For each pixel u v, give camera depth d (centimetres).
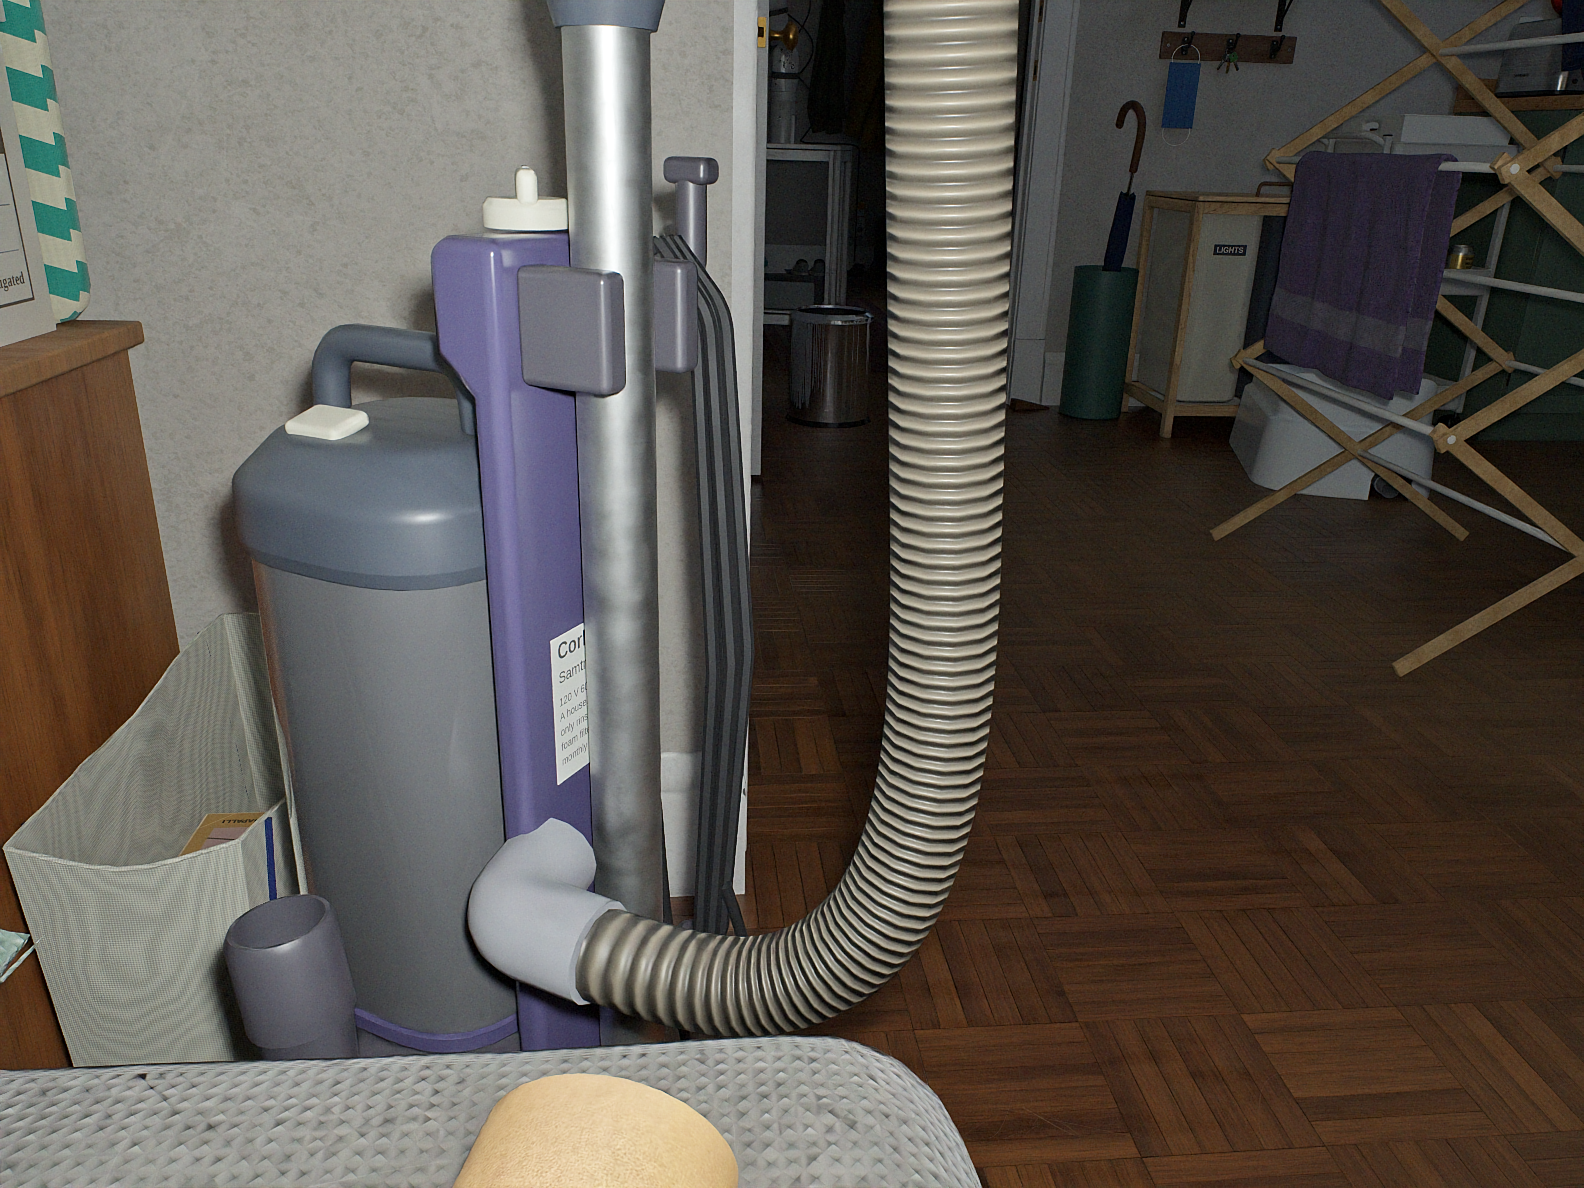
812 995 42.1
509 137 96.0
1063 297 350.7
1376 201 179.7
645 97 42.9
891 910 40.8
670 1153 26.5
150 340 98.9
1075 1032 104.8
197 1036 76.1
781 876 125.7
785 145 407.2
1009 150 32.5
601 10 40.7
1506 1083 100.5
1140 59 328.8
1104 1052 102.6
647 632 50.1
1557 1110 97.8
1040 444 312.5
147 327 98.5
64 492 85.6
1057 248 345.3
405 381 102.2
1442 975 113.6
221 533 105.3
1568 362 163.0
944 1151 35.3
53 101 86.7
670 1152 26.5
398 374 101.9
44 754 82.5
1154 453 306.8
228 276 97.7
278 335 99.7
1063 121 330.4
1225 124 337.5
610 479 47.1
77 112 92.3
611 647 49.7
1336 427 231.4
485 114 95.2
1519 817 141.4
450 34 92.9
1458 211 339.0
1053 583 212.9
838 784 144.1
